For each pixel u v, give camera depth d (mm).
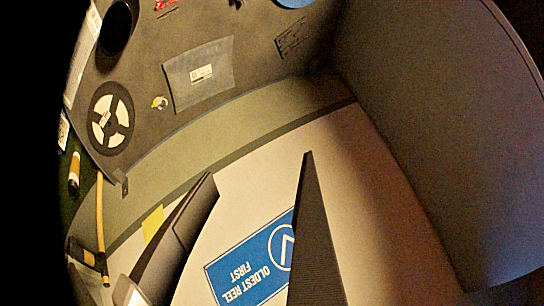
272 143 458
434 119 395
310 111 537
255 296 311
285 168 443
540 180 174
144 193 280
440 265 470
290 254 368
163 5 140
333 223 427
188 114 357
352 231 433
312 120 526
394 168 553
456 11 240
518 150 219
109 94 112
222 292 289
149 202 281
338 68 624
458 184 387
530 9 435
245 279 317
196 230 56
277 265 351
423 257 463
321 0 390
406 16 345
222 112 445
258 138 451
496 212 300
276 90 531
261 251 351
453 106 339
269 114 489
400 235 468
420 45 351
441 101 362
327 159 490
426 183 479
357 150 533
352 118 579
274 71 483
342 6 488
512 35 154
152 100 241
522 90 176
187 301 250
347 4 470
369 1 406
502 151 258
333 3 418
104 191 193
